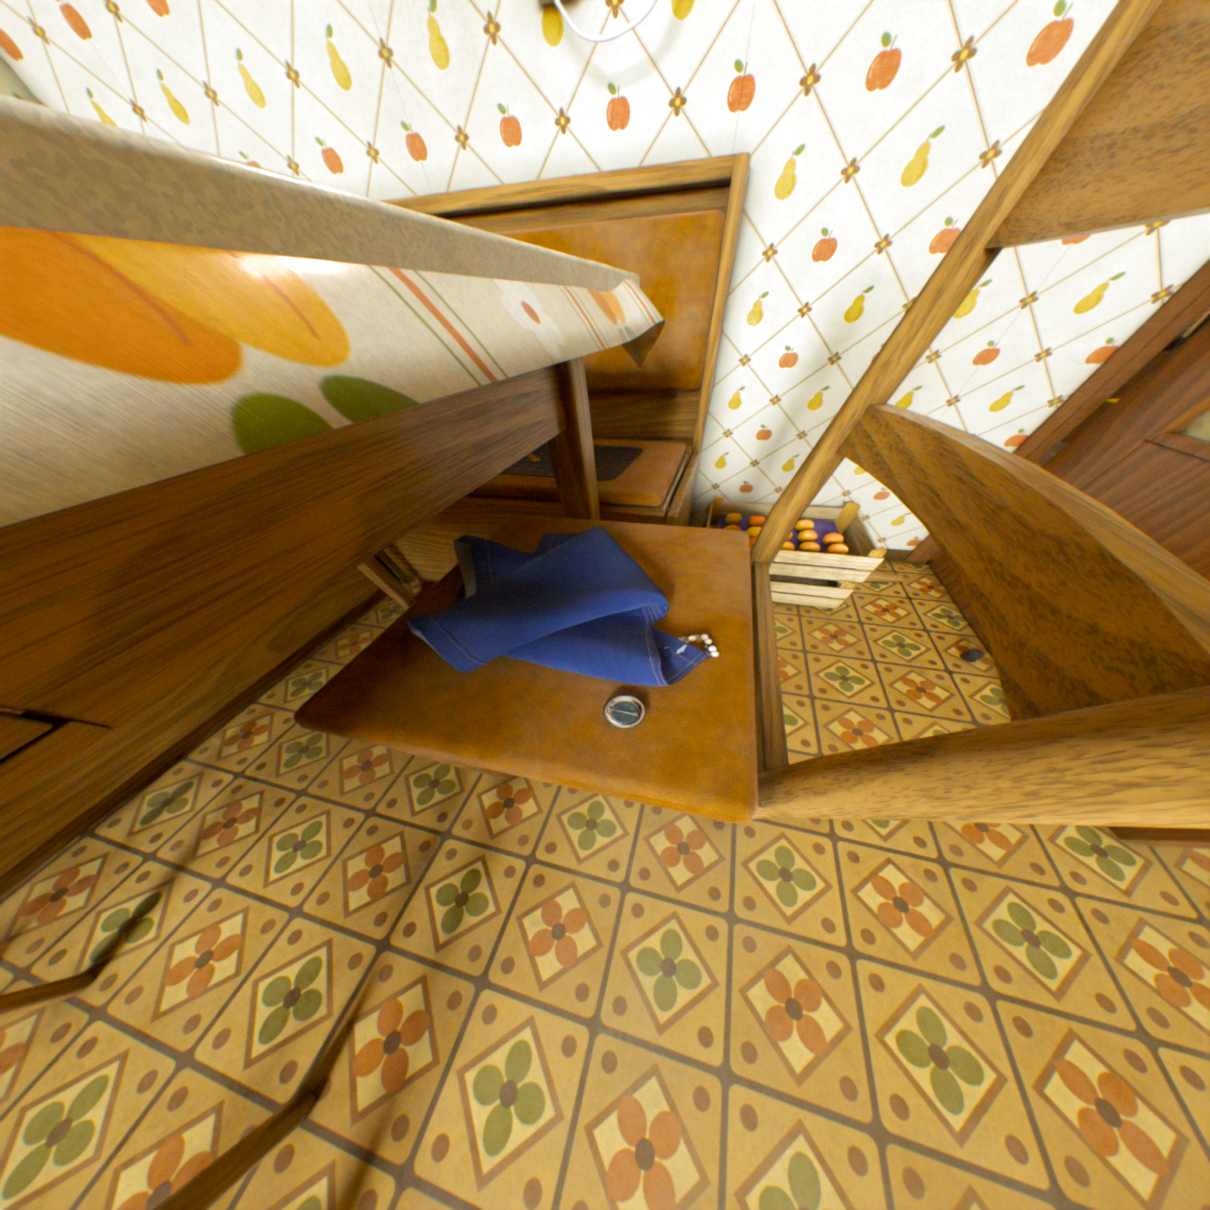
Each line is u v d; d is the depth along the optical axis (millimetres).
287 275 82
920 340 232
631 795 207
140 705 118
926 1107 343
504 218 595
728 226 516
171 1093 366
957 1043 372
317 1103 358
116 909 485
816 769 165
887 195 504
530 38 459
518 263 165
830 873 486
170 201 66
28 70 580
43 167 54
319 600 822
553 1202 313
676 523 598
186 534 120
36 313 52
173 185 66
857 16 403
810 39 420
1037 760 85
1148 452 563
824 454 309
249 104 560
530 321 164
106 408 55
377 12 466
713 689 257
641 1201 312
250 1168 296
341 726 247
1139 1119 334
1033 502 140
